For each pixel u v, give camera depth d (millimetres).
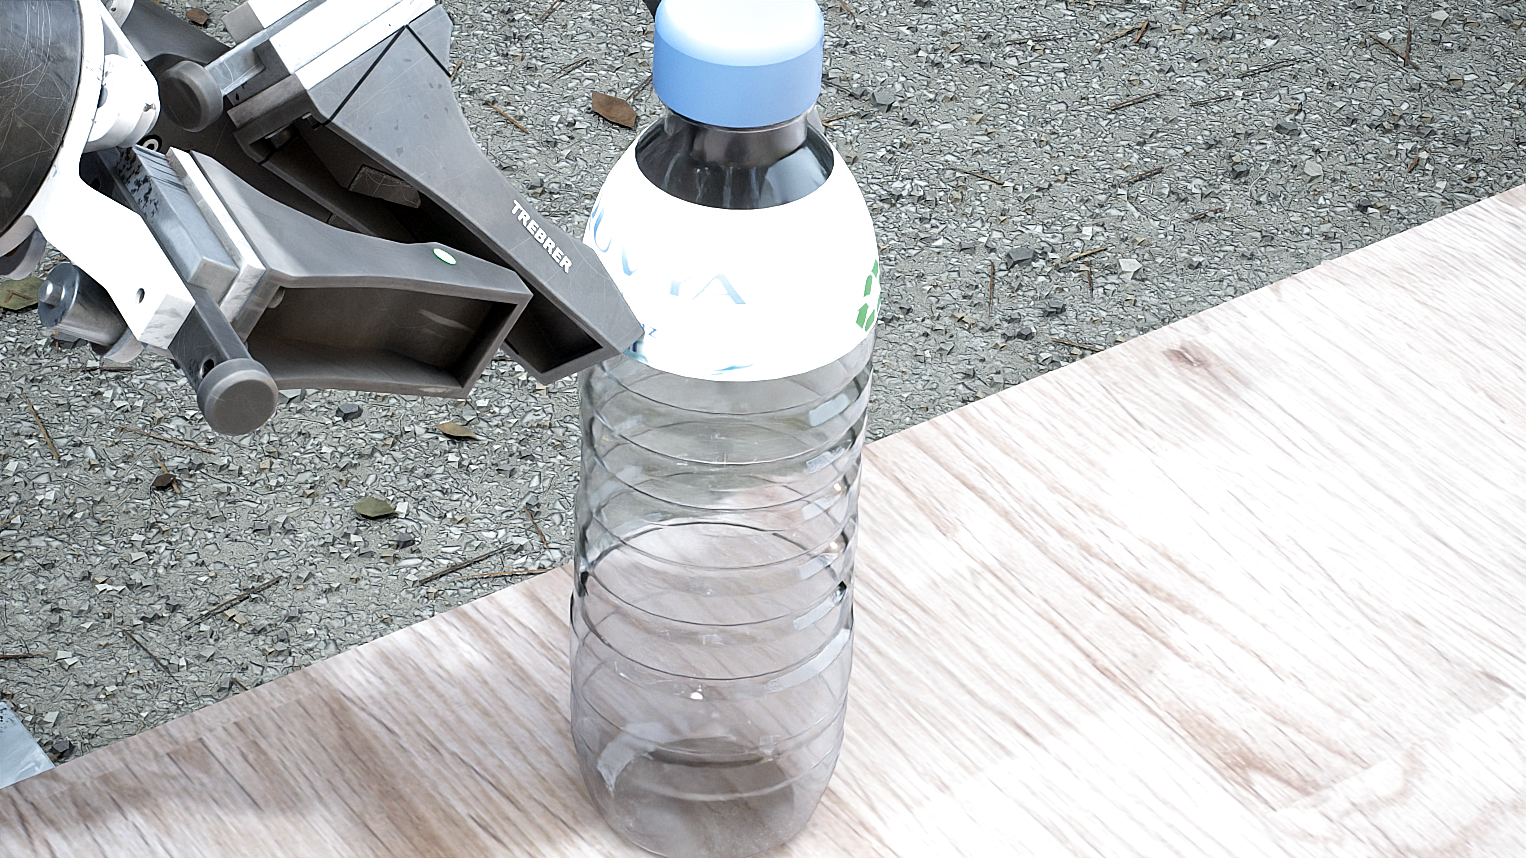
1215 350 1035
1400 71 2725
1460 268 1072
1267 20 2776
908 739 899
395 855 859
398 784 879
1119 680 920
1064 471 987
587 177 2566
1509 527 976
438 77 752
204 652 2143
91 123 673
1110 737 903
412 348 738
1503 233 1088
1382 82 2711
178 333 653
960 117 2649
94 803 869
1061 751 898
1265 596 949
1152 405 1013
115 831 862
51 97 667
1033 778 890
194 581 2200
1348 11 2791
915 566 952
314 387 703
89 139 673
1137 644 931
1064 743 900
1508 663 931
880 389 2382
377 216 763
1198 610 943
